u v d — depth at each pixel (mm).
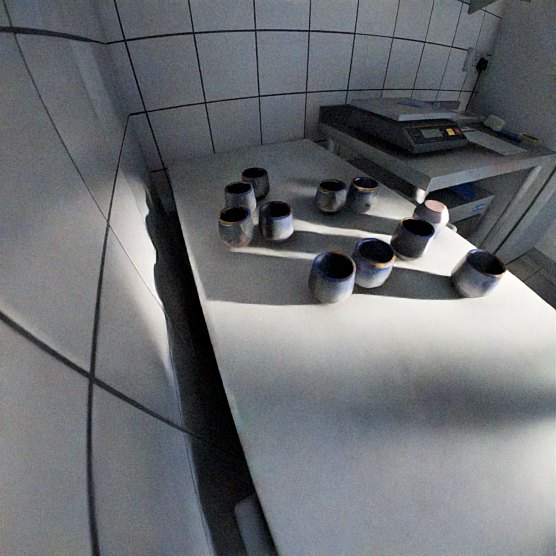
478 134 913
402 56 918
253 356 334
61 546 74
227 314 382
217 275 441
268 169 760
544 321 358
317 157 829
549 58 775
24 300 111
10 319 101
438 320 367
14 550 55
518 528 185
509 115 1053
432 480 229
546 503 195
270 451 256
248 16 651
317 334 356
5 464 70
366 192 526
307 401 292
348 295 370
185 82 714
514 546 175
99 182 282
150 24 575
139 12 544
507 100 1032
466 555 179
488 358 320
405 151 725
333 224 547
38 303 122
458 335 348
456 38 932
